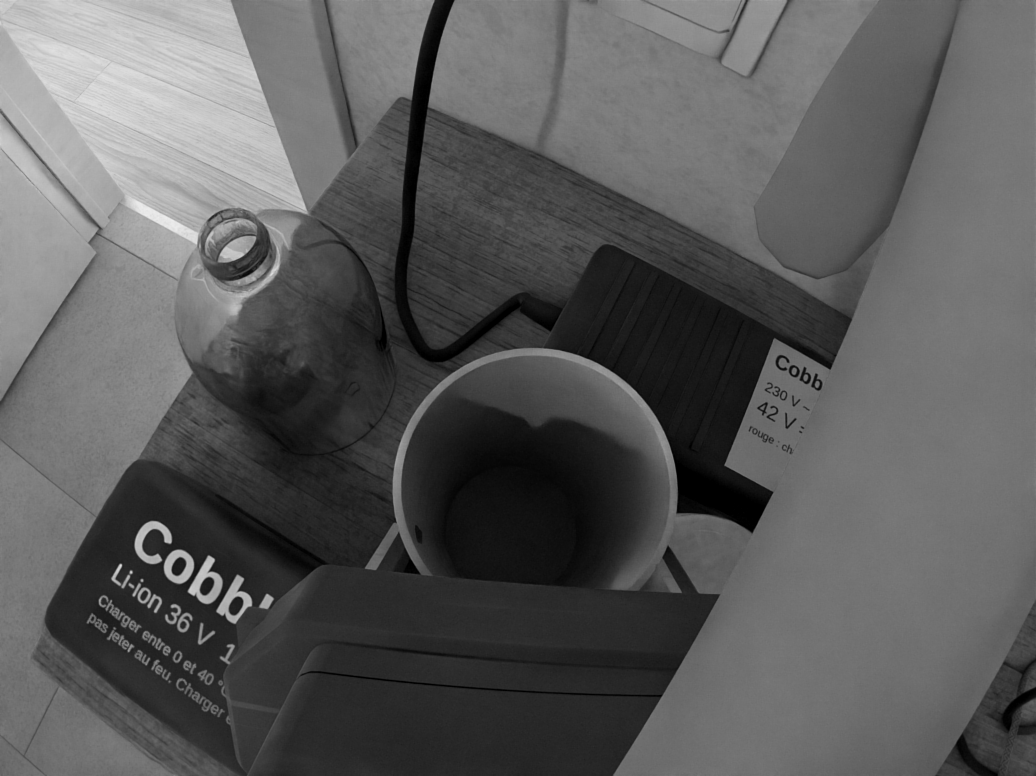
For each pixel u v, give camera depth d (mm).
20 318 1167
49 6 1575
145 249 1328
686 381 277
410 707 96
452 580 132
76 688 265
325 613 115
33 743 1004
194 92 1469
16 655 1053
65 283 1256
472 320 332
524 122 353
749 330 285
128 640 219
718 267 349
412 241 344
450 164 361
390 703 97
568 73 304
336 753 85
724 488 270
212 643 221
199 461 303
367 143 363
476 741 90
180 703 213
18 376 1225
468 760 86
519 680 105
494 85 337
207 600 225
